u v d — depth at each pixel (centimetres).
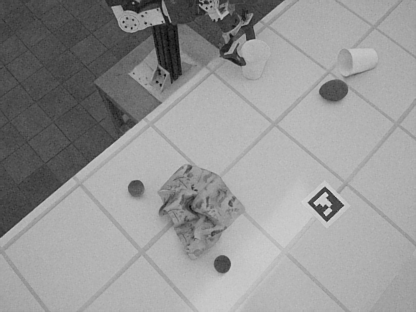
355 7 123.8
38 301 88.4
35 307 87.9
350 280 90.2
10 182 183.2
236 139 104.9
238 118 107.5
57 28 220.3
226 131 105.9
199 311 87.7
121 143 104.4
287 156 102.9
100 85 148.8
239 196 98.4
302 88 111.4
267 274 90.8
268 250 93.1
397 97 110.2
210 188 90.7
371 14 122.7
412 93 110.8
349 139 104.8
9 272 91.0
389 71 113.8
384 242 93.7
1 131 194.0
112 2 93.3
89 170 101.3
